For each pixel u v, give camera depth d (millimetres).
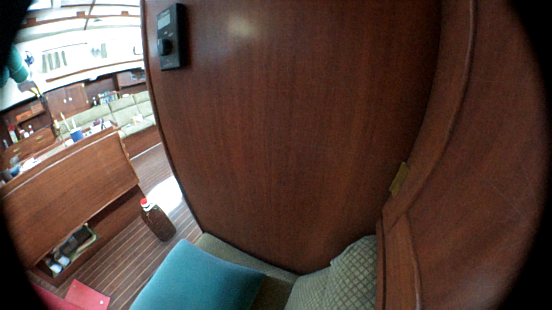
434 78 97
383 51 121
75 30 752
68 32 688
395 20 101
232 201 353
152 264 652
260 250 434
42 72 571
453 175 70
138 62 1900
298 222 289
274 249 391
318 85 168
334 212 240
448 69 75
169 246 792
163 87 286
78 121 1143
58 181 372
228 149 276
